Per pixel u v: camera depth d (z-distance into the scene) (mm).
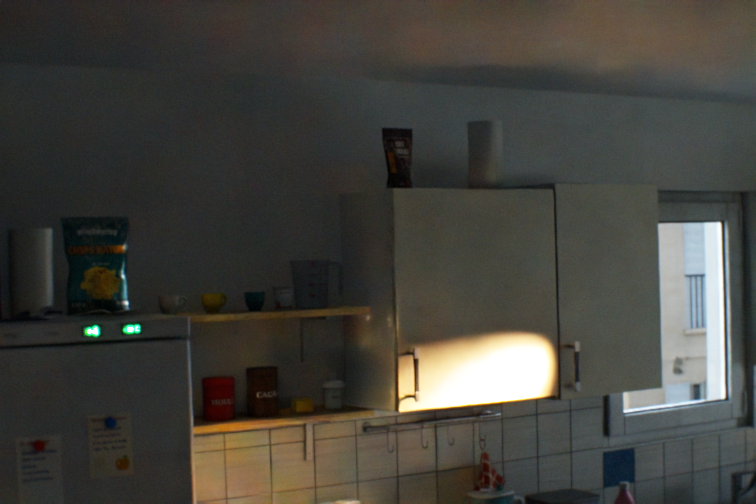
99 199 3440
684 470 4552
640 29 3095
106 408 2757
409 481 3934
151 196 3520
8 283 3304
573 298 3877
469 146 3886
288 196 3743
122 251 3144
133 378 2791
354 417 3593
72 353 2719
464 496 4041
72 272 3086
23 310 2985
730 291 4706
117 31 2922
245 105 3675
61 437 2702
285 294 3538
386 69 3678
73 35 2946
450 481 4014
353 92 3864
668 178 4541
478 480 3967
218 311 3483
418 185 3980
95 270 3092
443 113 4034
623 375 3979
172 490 2833
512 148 4174
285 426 3724
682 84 4152
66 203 3391
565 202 3867
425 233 3599
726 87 4245
